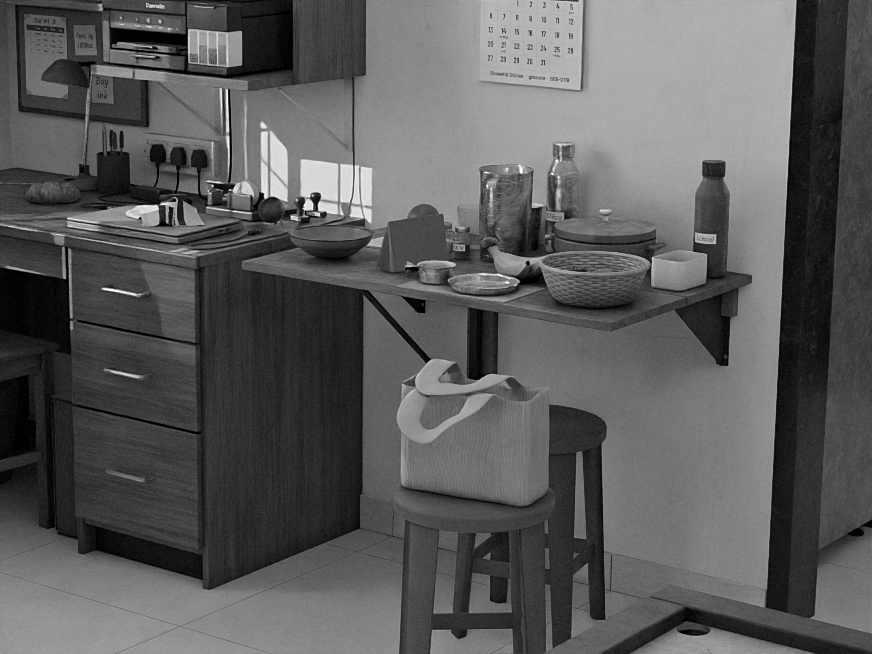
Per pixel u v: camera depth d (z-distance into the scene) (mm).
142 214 4823
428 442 3774
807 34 4277
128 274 4714
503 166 4596
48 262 4855
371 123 4967
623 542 4764
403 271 4448
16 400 5500
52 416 5055
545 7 4621
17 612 4625
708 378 4561
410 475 3990
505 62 4706
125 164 5291
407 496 3966
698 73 4445
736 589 4601
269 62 4804
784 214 4387
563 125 4661
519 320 4821
